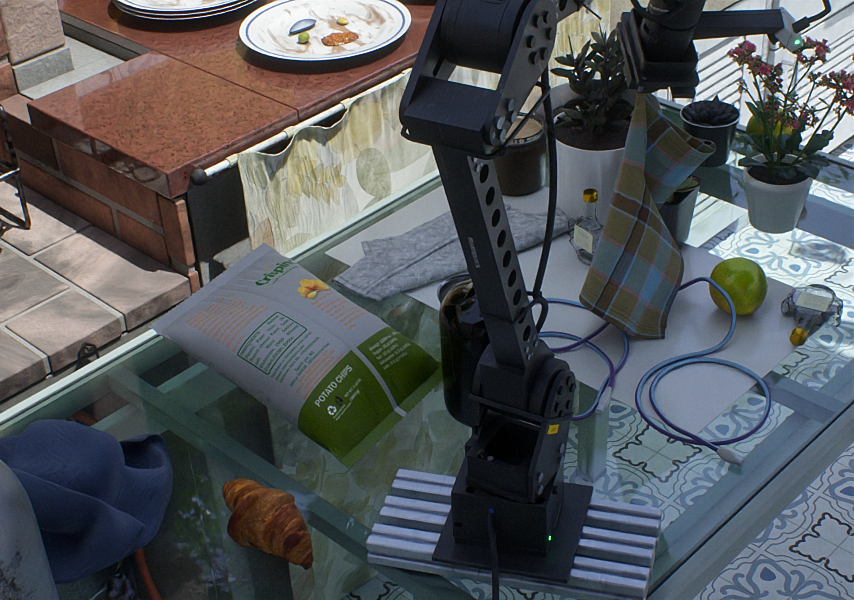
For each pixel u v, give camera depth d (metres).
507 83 1.066
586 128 1.948
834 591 2.414
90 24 2.207
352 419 1.556
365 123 1.985
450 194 1.141
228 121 1.893
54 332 1.780
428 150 2.116
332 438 1.546
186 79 2.011
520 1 1.077
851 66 3.500
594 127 1.935
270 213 1.903
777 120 1.883
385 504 1.470
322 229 1.989
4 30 2.052
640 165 1.643
